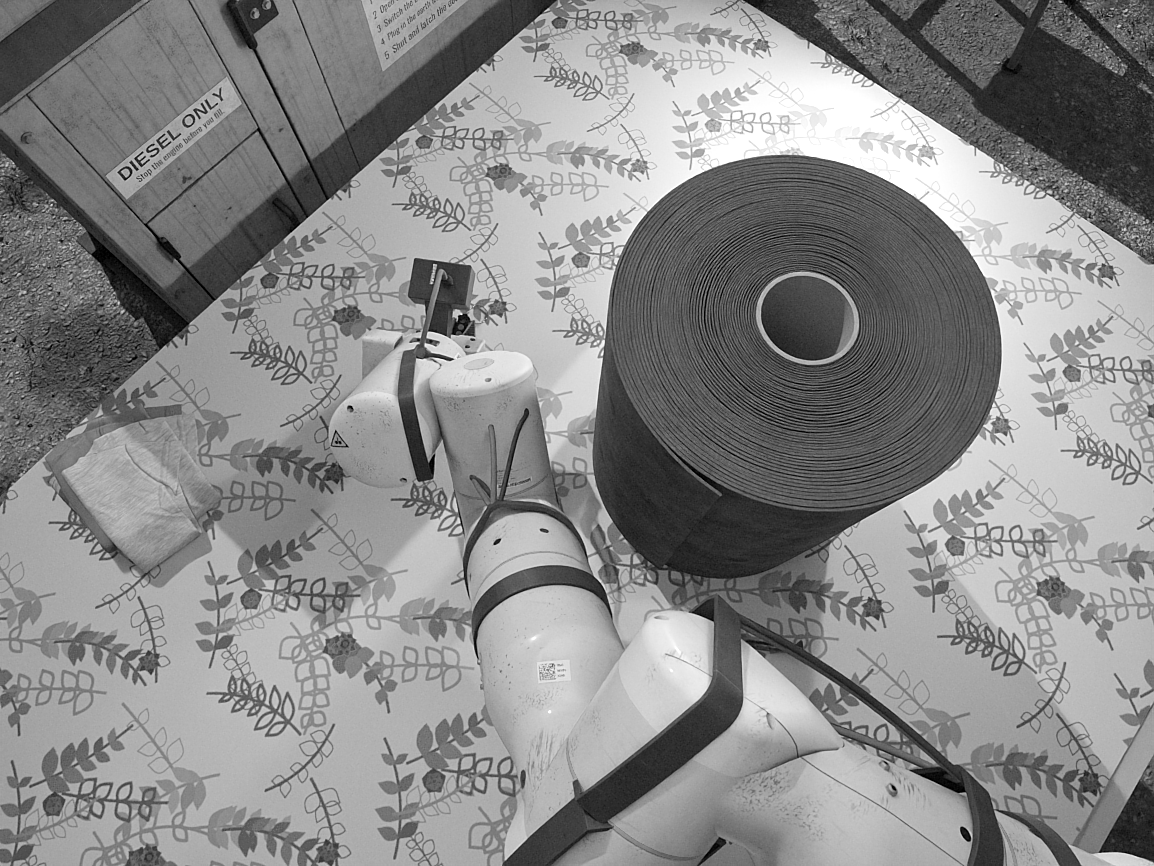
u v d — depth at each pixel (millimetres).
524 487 733
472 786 857
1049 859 425
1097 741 874
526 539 613
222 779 857
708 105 1162
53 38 773
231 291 1056
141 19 837
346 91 1170
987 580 934
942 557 943
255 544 943
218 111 1002
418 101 1326
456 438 713
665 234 632
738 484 565
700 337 603
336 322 1041
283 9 980
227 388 1009
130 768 859
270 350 1027
